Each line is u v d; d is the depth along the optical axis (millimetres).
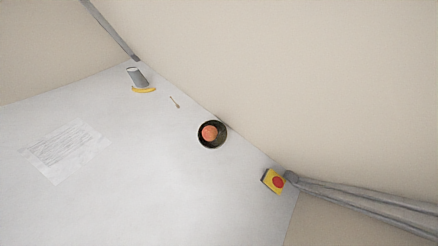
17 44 588
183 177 473
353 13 106
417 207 201
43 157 526
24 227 425
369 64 120
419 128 137
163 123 601
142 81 683
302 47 141
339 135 197
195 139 555
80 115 627
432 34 97
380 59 115
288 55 157
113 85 737
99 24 693
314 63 145
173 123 600
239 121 440
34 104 660
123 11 429
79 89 717
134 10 366
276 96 222
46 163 514
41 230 418
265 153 511
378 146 174
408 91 121
